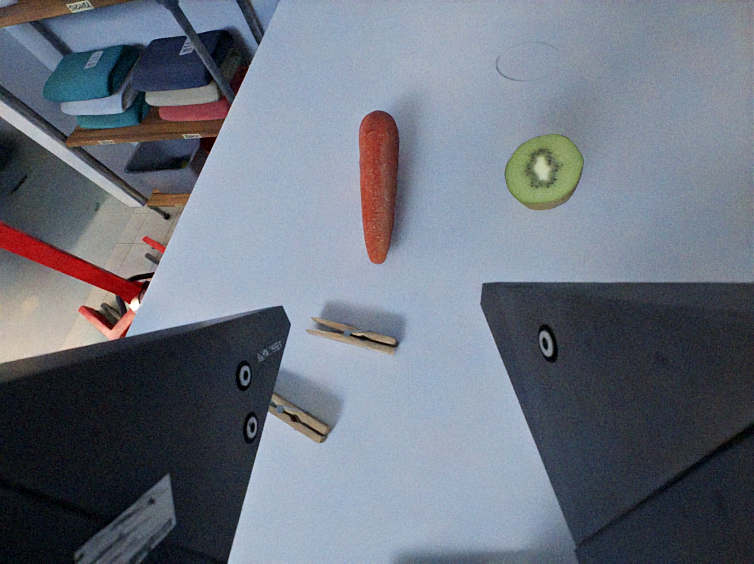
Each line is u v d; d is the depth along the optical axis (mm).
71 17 1138
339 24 444
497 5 390
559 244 248
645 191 252
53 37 1190
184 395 63
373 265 273
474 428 207
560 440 66
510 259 251
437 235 273
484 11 391
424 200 291
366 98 366
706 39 304
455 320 239
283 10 493
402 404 222
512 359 91
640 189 253
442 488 197
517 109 314
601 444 52
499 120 313
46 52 1279
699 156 255
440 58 370
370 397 228
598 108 295
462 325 237
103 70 1068
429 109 338
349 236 290
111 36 1181
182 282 307
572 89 311
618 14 342
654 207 245
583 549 63
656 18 328
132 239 1694
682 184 248
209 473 68
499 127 309
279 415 224
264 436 232
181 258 320
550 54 337
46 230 1871
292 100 392
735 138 256
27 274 1743
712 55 294
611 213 250
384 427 218
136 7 1078
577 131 289
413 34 400
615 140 277
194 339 68
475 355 226
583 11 355
